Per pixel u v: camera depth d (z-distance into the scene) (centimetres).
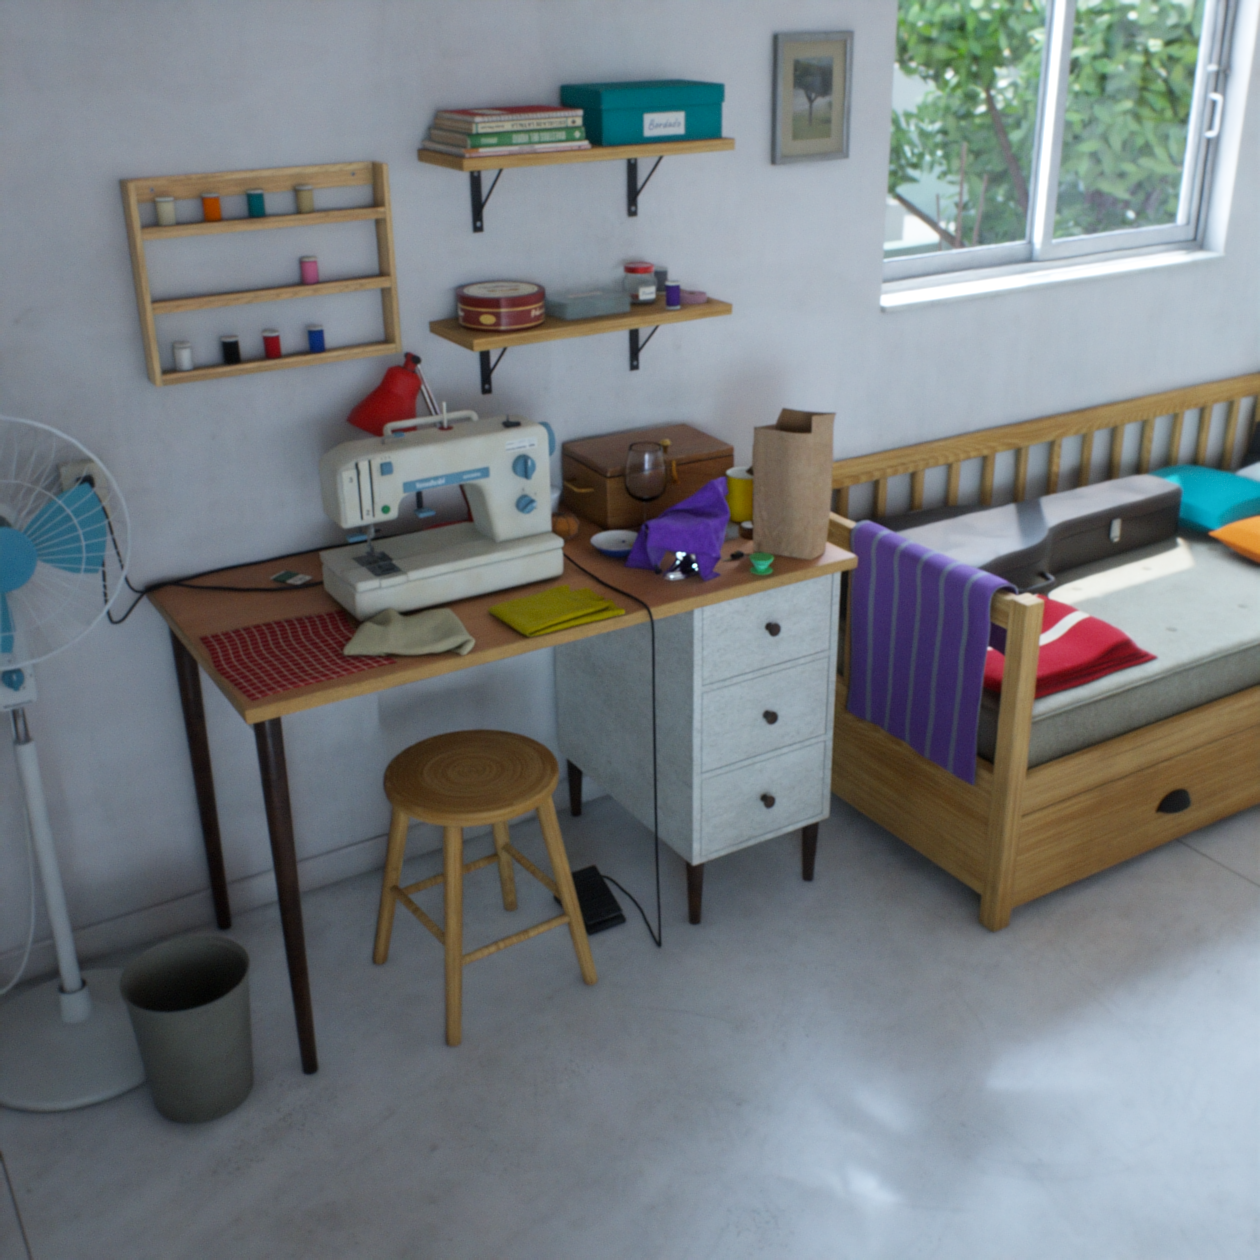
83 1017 263.3
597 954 289.5
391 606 254.2
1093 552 354.7
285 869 241.0
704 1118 247.7
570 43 279.5
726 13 294.9
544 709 329.4
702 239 309.8
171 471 266.7
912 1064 259.4
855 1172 236.2
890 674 304.1
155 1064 242.7
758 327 325.2
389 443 253.2
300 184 260.6
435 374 287.8
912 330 349.3
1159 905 302.8
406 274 277.8
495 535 266.0
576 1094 253.3
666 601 261.8
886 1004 274.6
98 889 286.8
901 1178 234.9
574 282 297.2
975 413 369.7
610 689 303.7
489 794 259.5
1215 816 325.0
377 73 262.2
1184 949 289.1
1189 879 311.3
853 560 281.0
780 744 291.0
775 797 295.3
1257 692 316.9
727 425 329.8
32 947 282.5
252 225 254.0
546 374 300.9
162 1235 225.8
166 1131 246.2
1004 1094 252.3
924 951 289.3
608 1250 222.2
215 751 290.1
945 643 286.8
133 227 243.8
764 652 280.4
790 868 316.7
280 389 272.3
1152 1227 225.3
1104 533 354.6
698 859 289.5
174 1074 242.5
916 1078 256.1
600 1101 251.7
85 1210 230.5
